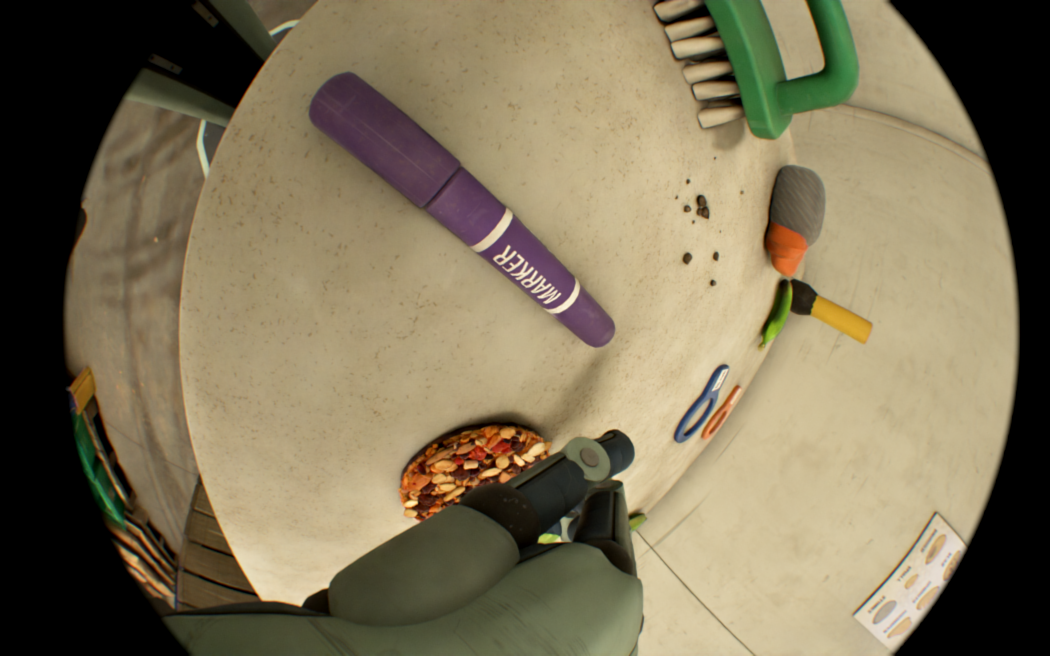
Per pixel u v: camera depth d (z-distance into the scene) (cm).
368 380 9.1
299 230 5.9
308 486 9.2
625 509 6.5
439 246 8.5
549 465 6.2
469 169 7.8
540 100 7.6
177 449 47.0
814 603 14.3
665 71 8.7
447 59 5.6
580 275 11.7
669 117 10.1
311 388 8.0
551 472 6.0
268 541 8.7
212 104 13.2
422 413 10.9
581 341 13.5
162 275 33.0
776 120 7.7
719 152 12.6
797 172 15.1
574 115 8.3
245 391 6.5
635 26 7.0
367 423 9.7
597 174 9.9
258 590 9.2
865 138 23.5
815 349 32.6
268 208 5.1
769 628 17.2
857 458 21.2
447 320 9.7
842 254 30.7
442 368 10.5
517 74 6.8
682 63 8.8
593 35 6.8
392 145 5.2
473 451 12.1
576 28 6.4
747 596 24.1
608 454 7.3
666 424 24.6
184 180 28.5
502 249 7.9
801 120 37.9
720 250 16.6
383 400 9.7
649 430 23.0
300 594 11.9
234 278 5.2
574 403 15.5
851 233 29.2
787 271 19.5
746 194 15.8
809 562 19.7
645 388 18.9
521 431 13.4
